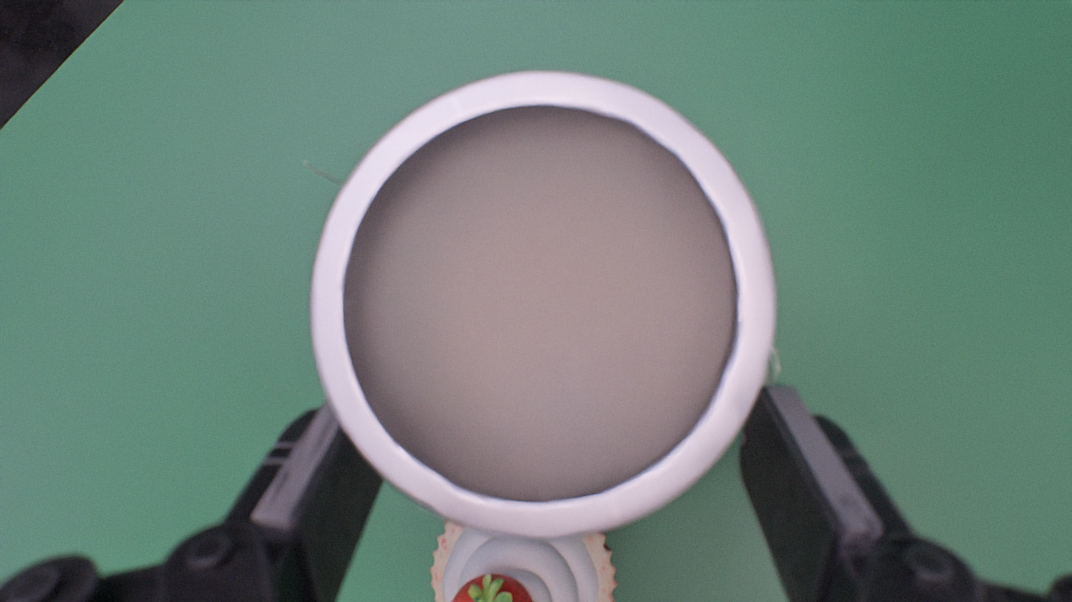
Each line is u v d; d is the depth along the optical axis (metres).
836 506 0.079
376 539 0.262
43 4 1.166
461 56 0.275
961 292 0.238
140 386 0.284
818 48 0.253
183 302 0.284
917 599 0.064
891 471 0.236
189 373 0.281
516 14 0.273
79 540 0.282
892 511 0.083
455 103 0.092
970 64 0.244
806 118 0.252
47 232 0.298
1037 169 0.237
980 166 0.241
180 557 0.071
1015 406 0.231
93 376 0.288
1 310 0.298
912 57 0.248
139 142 0.295
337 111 0.281
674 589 0.243
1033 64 0.241
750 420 0.110
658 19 0.264
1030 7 0.243
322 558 0.086
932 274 0.240
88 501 0.282
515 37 0.272
